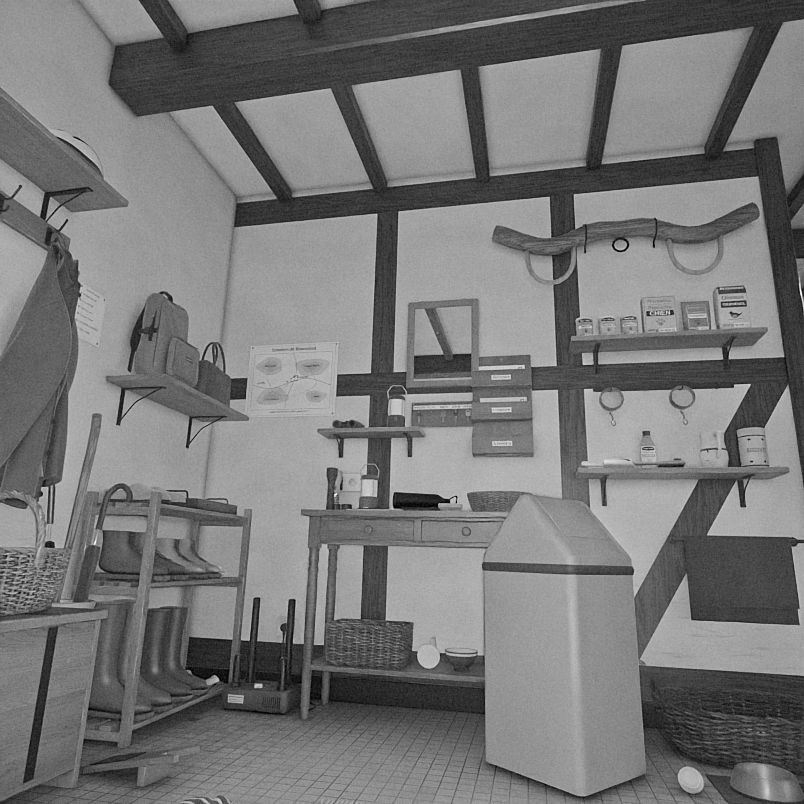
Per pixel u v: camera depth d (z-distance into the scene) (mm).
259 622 2835
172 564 2305
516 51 2205
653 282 2847
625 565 1948
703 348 2720
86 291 2275
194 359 2572
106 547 2228
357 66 2294
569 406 2781
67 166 1943
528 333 2915
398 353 3035
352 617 2748
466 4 2132
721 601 2387
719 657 2400
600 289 2894
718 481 2565
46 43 2117
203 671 2820
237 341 3256
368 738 2137
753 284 2745
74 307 1984
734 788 1723
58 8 2177
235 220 3465
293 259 3313
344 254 3252
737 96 2556
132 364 2469
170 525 2767
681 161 2972
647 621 2486
